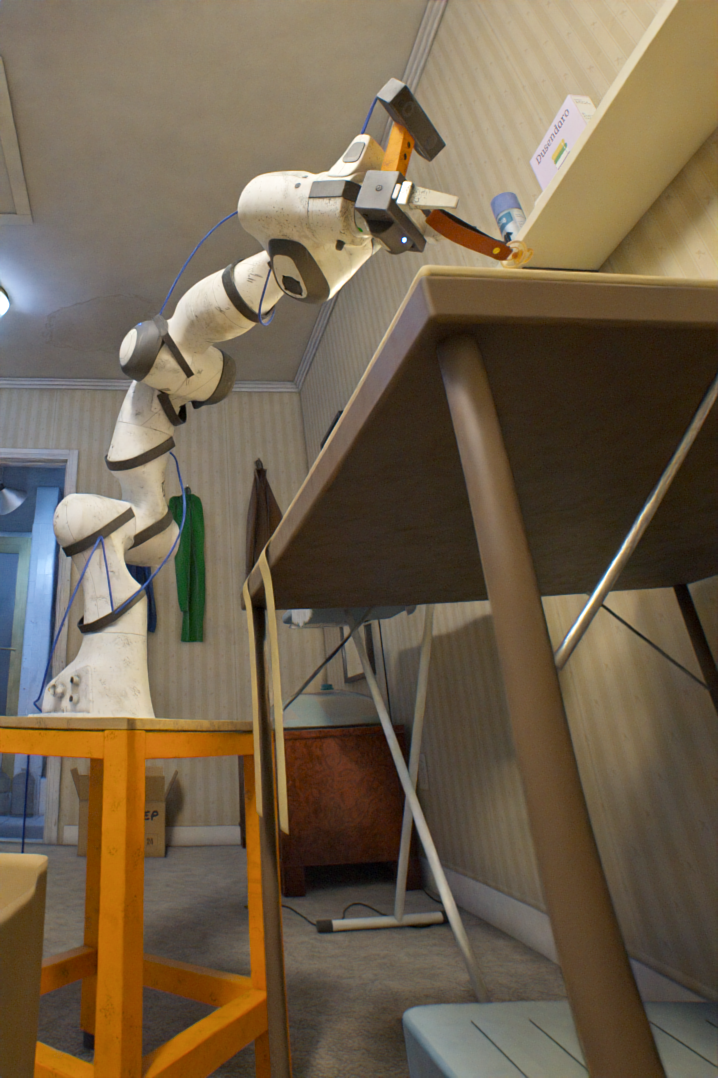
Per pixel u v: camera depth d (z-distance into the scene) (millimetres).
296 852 1919
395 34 2112
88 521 1119
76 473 3812
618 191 1080
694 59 849
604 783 1159
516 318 316
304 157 2600
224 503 3759
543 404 392
